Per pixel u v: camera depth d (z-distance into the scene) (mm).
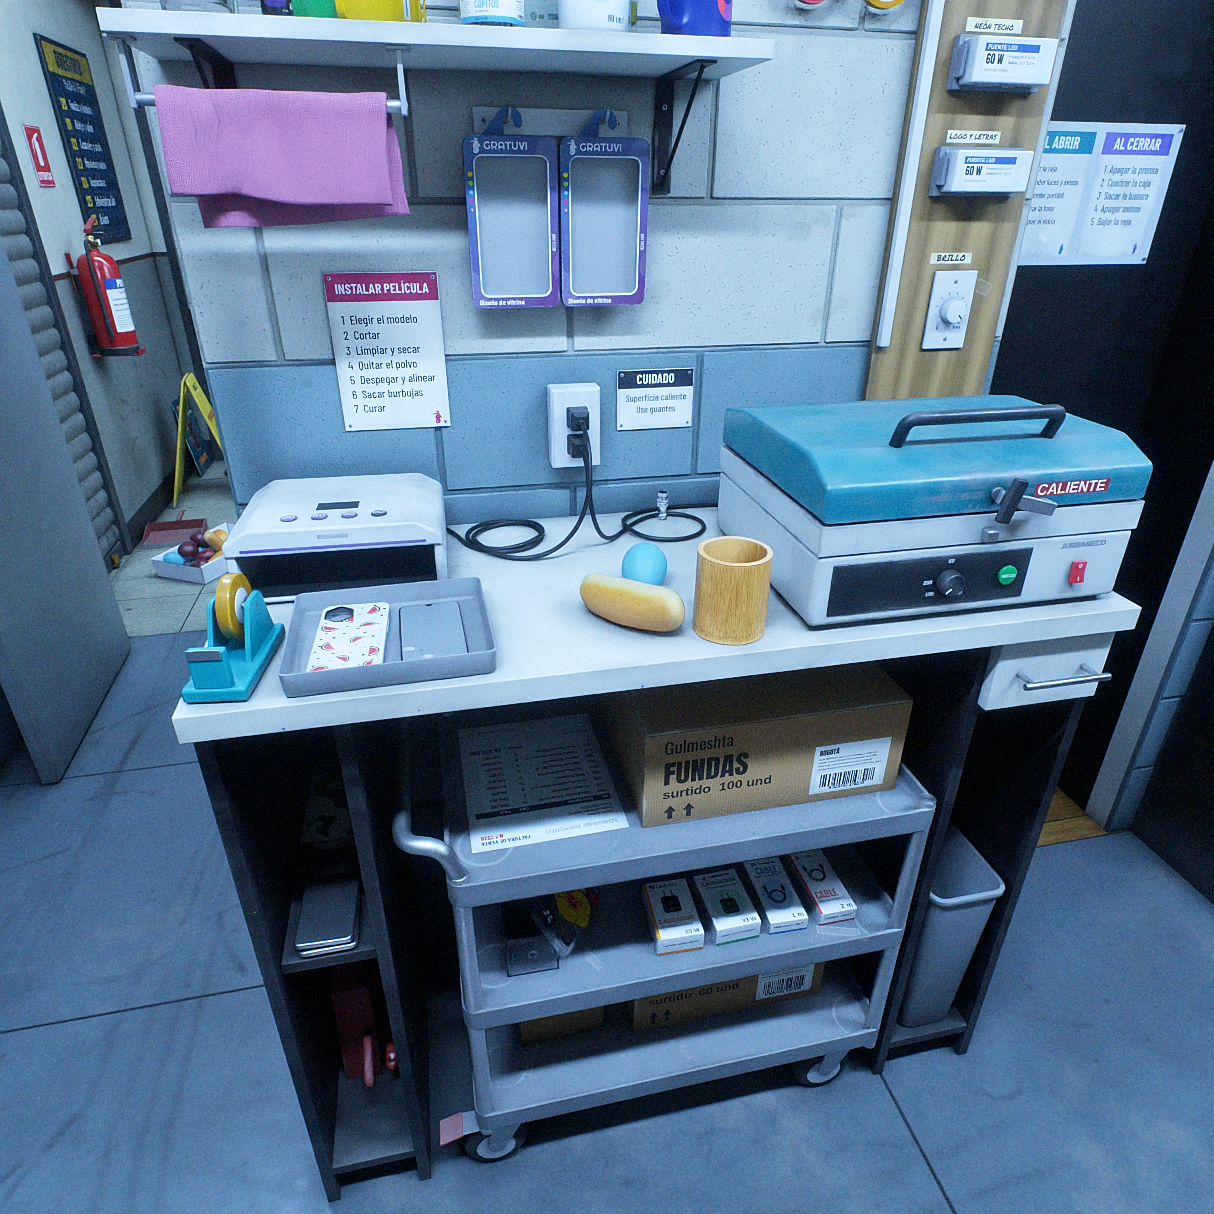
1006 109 1128
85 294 3156
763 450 1008
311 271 1040
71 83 3291
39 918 1731
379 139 841
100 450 3260
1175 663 1754
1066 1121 1363
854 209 1157
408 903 1353
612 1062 1296
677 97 1042
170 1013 1533
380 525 972
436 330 1103
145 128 3908
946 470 889
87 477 3184
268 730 808
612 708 1229
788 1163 1302
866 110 1100
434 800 1474
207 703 802
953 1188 1270
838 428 974
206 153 815
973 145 1140
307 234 1020
